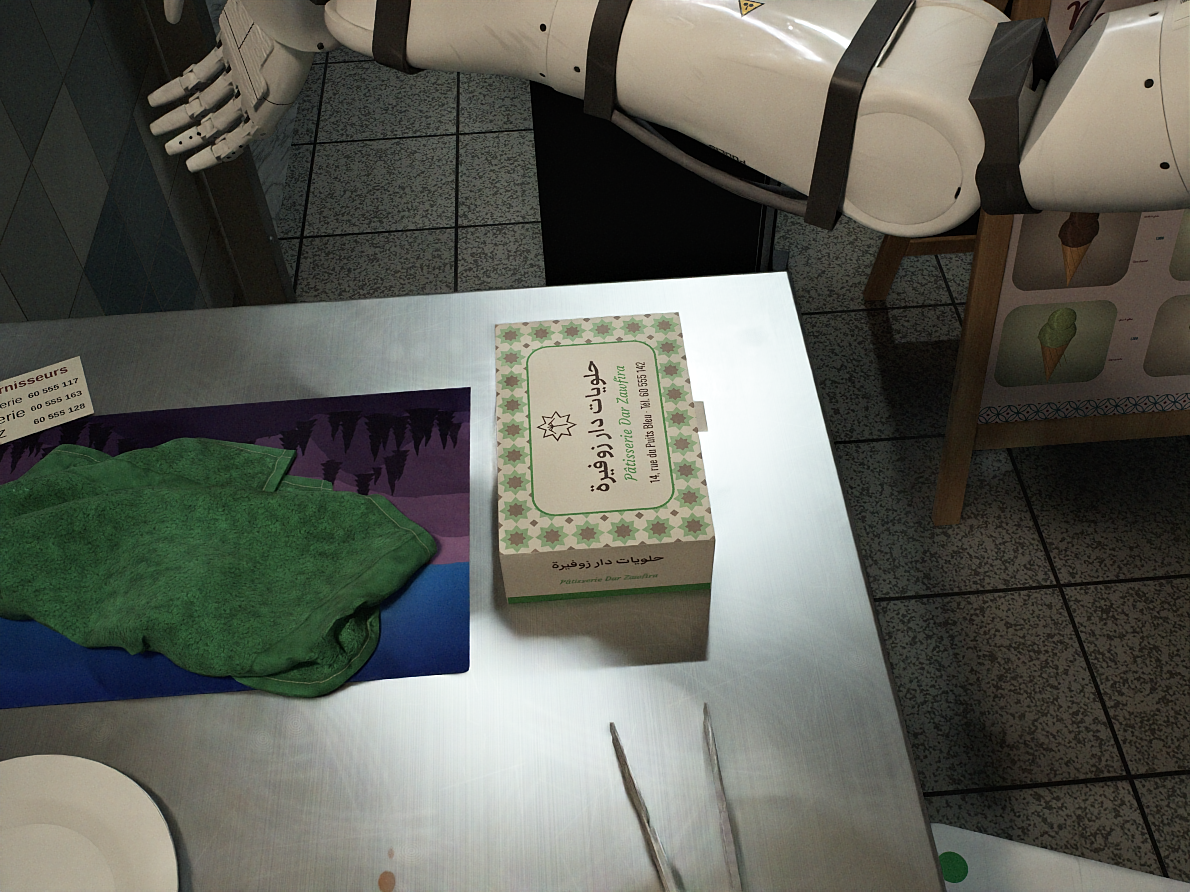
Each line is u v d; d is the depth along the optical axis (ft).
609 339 2.854
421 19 2.039
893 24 1.802
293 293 6.860
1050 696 5.298
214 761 2.391
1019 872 3.577
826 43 1.797
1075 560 5.757
